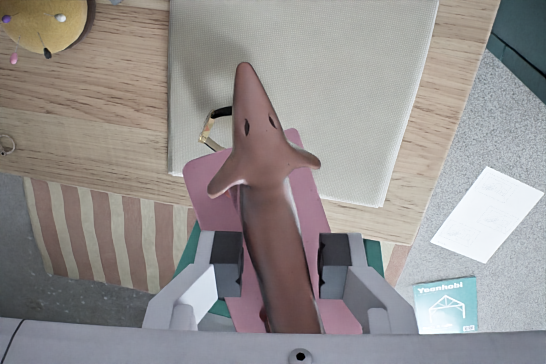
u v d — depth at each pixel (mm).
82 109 397
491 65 1037
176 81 368
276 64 349
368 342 109
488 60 1032
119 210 1442
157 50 358
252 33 338
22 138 424
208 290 145
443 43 323
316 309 147
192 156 405
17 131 420
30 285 1744
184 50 353
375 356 105
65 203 1462
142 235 1487
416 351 106
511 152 1149
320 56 340
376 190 397
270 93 362
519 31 370
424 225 1315
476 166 1187
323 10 321
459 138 1152
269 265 141
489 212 1258
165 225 1448
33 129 416
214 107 376
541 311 1440
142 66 367
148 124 396
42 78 385
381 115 359
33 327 113
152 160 416
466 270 1386
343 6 318
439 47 325
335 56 339
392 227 419
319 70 346
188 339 111
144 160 417
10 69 384
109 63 369
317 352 107
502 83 1056
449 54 326
